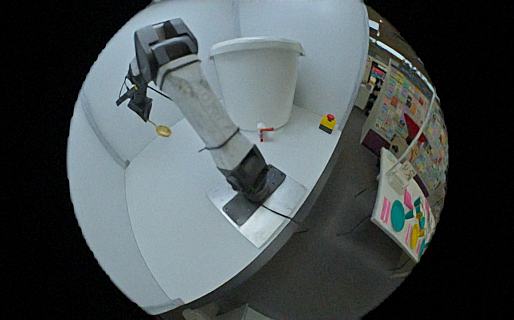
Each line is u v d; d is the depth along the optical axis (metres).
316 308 0.337
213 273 0.192
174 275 0.161
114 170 0.291
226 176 0.232
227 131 0.173
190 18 0.214
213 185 0.360
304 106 0.639
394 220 0.297
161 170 0.401
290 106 0.474
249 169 0.210
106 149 0.253
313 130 0.513
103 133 0.216
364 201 1.067
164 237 0.239
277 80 0.331
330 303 0.333
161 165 0.418
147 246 0.200
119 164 0.363
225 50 0.239
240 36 0.503
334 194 1.195
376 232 0.760
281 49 0.245
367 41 0.129
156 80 0.105
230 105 0.436
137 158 0.458
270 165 0.368
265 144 0.463
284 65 0.294
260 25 0.377
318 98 0.540
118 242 0.102
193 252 0.225
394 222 0.289
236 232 0.271
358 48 0.200
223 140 0.170
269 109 0.417
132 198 0.307
